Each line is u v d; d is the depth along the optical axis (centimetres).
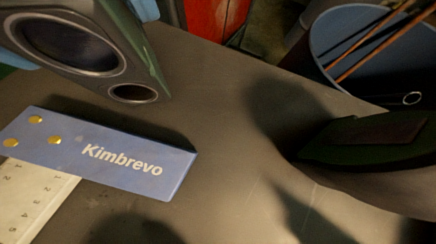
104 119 9.1
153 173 6.7
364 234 8.9
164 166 6.8
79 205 7.6
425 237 9.3
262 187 9.0
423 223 9.6
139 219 7.7
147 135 9.1
